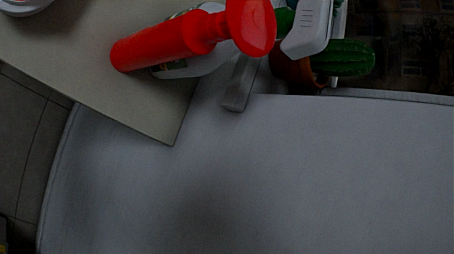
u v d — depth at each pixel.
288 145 0.292
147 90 0.376
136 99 0.364
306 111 0.293
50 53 0.255
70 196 0.694
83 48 0.290
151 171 0.440
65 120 1.010
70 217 0.644
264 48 0.189
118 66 0.319
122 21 0.326
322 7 0.201
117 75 0.336
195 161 0.378
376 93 0.343
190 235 0.331
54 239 0.708
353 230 0.210
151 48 0.246
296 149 0.284
